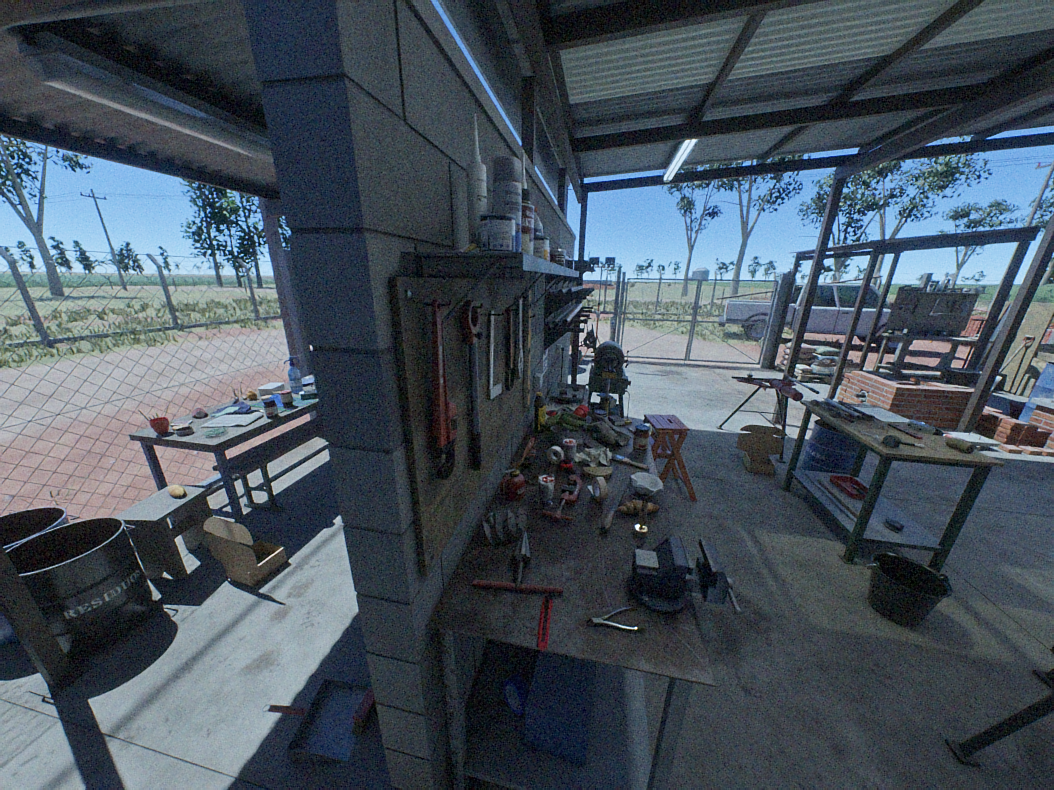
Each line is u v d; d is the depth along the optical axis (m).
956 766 1.325
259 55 0.511
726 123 2.605
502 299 1.302
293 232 0.591
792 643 1.768
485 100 1.002
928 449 2.051
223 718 1.432
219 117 1.204
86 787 1.234
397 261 0.657
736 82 2.247
